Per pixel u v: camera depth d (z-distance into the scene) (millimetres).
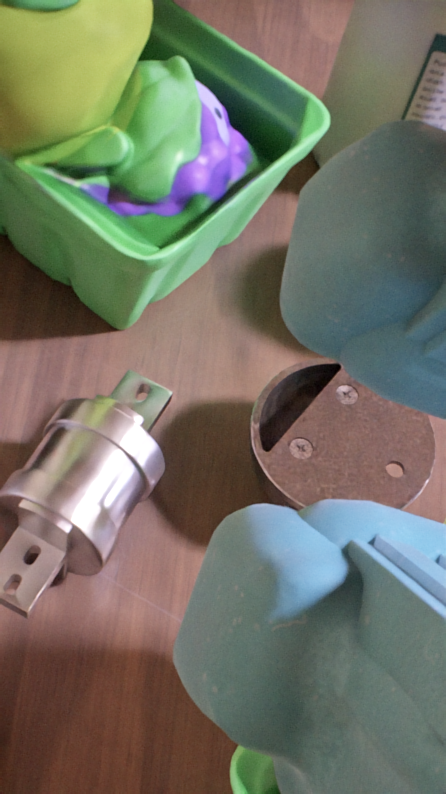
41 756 240
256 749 74
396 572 70
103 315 288
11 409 274
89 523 238
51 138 234
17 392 277
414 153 75
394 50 279
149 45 290
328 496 257
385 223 73
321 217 77
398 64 282
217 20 353
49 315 289
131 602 261
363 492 259
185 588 265
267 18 359
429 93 287
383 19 274
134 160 252
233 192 266
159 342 293
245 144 274
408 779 61
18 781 237
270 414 275
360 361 81
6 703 243
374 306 76
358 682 69
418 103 291
